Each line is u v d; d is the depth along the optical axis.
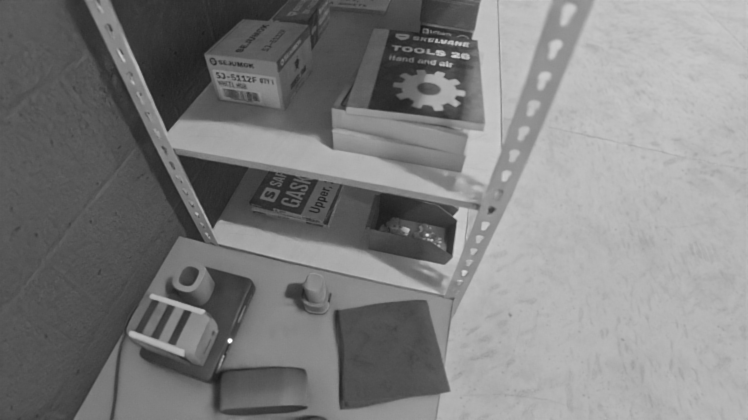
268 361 0.649
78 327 0.616
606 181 2.180
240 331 0.682
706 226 1.972
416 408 0.603
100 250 0.645
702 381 1.441
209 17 0.819
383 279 0.836
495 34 0.928
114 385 0.603
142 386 0.610
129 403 0.591
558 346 1.558
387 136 0.601
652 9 3.998
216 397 0.606
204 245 0.797
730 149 2.414
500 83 0.790
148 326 0.562
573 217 2.003
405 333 0.679
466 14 0.766
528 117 0.434
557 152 2.328
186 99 0.814
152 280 0.816
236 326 0.667
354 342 0.665
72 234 0.576
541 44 0.363
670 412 1.368
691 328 1.591
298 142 0.654
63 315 0.580
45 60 0.470
